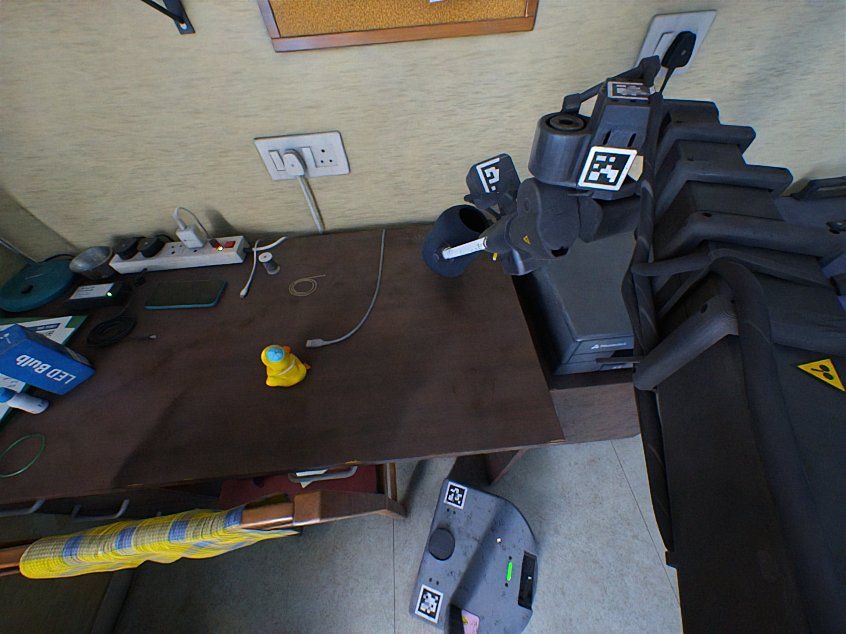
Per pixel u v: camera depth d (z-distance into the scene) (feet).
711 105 0.700
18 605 2.366
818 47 1.906
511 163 1.141
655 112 0.617
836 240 0.388
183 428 1.634
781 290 0.372
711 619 0.272
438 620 2.543
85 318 2.074
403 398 1.675
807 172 2.633
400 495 3.551
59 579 2.629
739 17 1.755
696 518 0.316
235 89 1.822
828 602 0.190
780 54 1.918
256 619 2.986
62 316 2.147
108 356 1.930
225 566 3.241
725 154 0.584
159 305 2.126
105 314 2.139
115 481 1.495
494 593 2.625
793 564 0.209
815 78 2.046
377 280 2.208
